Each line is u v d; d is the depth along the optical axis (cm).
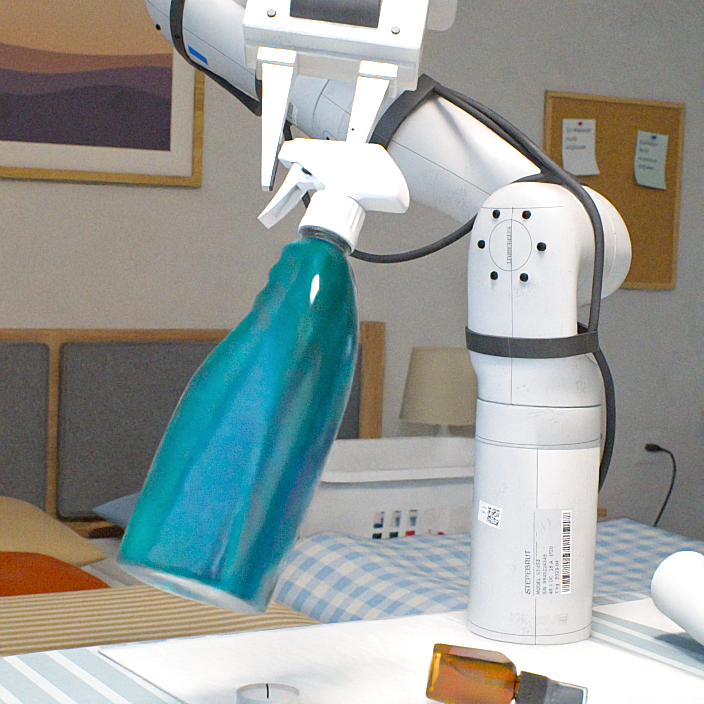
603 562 269.6
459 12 399.2
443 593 234.7
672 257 438.4
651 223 434.0
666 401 443.3
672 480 430.6
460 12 399.4
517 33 408.4
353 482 277.8
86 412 348.3
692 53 437.5
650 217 433.6
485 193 124.7
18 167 344.4
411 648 114.5
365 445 318.3
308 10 101.8
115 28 353.6
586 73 420.3
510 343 115.2
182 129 363.5
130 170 358.1
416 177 125.9
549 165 117.5
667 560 119.1
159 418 356.9
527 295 114.7
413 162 125.3
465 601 230.8
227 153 371.1
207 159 368.7
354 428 382.5
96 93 352.6
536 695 98.8
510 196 115.4
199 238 369.4
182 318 369.0
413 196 127.7
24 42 343.7
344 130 126.5
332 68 103.6
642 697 104.3
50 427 348.2
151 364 354.7
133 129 357.6
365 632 118.2
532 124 413.1
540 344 114.1
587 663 112.0
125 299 361.6
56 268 353.0
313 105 128.4
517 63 409.2
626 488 438.9
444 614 124.8
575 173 418.0
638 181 428.2
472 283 118.3
